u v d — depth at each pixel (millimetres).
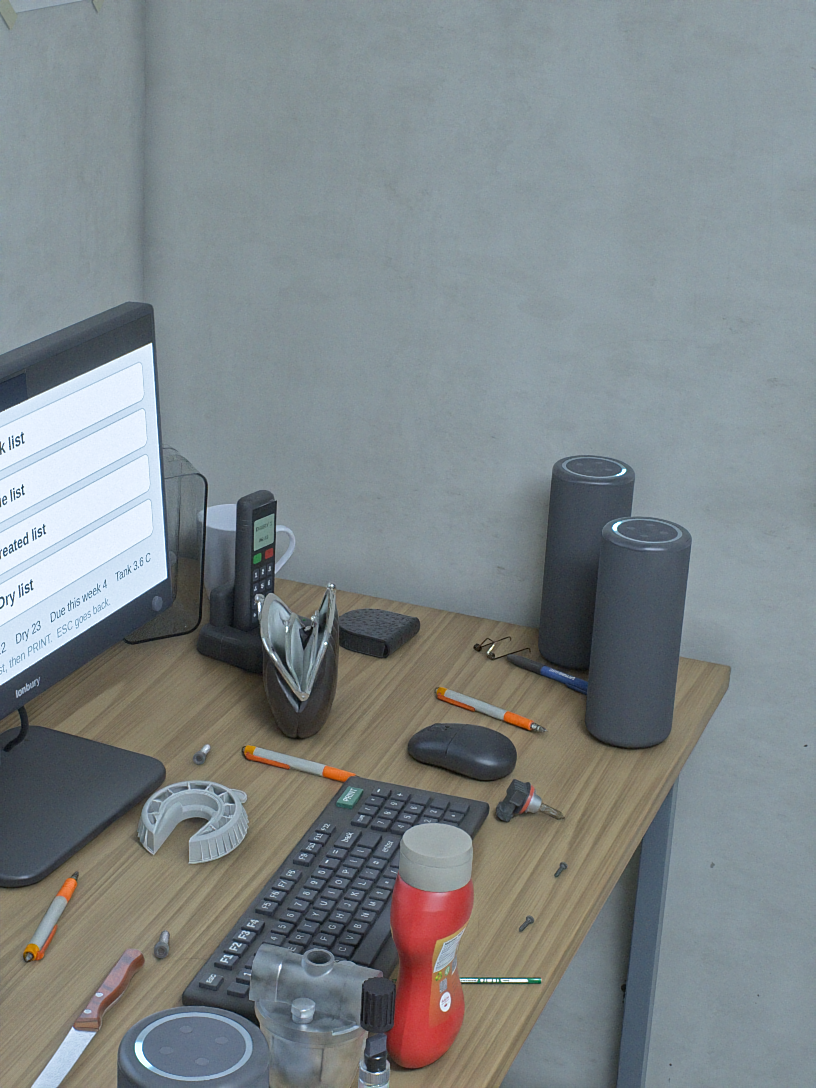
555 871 1858
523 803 1925
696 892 2428
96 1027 1587
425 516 2397
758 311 2180
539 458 2323
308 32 2260
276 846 1874
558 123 2193
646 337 2233
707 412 2236
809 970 2408
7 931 1720
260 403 2427
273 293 2376
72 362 1854
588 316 2249
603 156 2187
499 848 1891
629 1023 2436
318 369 2386
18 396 1785
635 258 2210
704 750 2366
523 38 2177
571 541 2205
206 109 2332
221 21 2292
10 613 1818
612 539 2023
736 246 2167
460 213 2264
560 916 1787
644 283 2215
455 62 2212
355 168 2291
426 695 2186
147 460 1989
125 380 1936
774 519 2247
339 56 2256
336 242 2328
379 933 1708
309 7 2250
